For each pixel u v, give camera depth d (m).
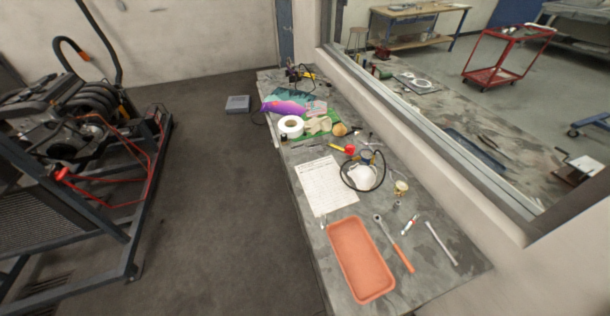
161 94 3.372
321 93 1.634
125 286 1.414
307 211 0.892
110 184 2.054
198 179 2.077
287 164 1.093
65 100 1.507
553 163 1.061
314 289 1.380
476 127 1.286
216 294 1.371
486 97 3.101
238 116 2.870
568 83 3.363
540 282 0.606
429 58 4.250
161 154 2.187
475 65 3.951
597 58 4.022
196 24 3.321
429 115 1.389
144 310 1.316
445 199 0.873
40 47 2.900
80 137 1.522
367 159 1.076
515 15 4.699
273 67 4.077
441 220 0.850
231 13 3.385
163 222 1.749
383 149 1.161
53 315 1.306
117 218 1.785
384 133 1.193
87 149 1.588
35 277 1.466
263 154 2.317
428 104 1.487
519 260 0.648
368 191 0.951
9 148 0.887
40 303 1.243
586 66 3.818
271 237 1.638
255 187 1.992
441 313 1.043
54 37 2.885
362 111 1.379
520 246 0.640
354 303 0.656
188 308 1.319
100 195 1.481
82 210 1.187
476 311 0.840
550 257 0.571
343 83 1.562
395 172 1.039
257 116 2.861
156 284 1.419
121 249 1.594
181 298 1.358
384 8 3.970
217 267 1.489
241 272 1.462
